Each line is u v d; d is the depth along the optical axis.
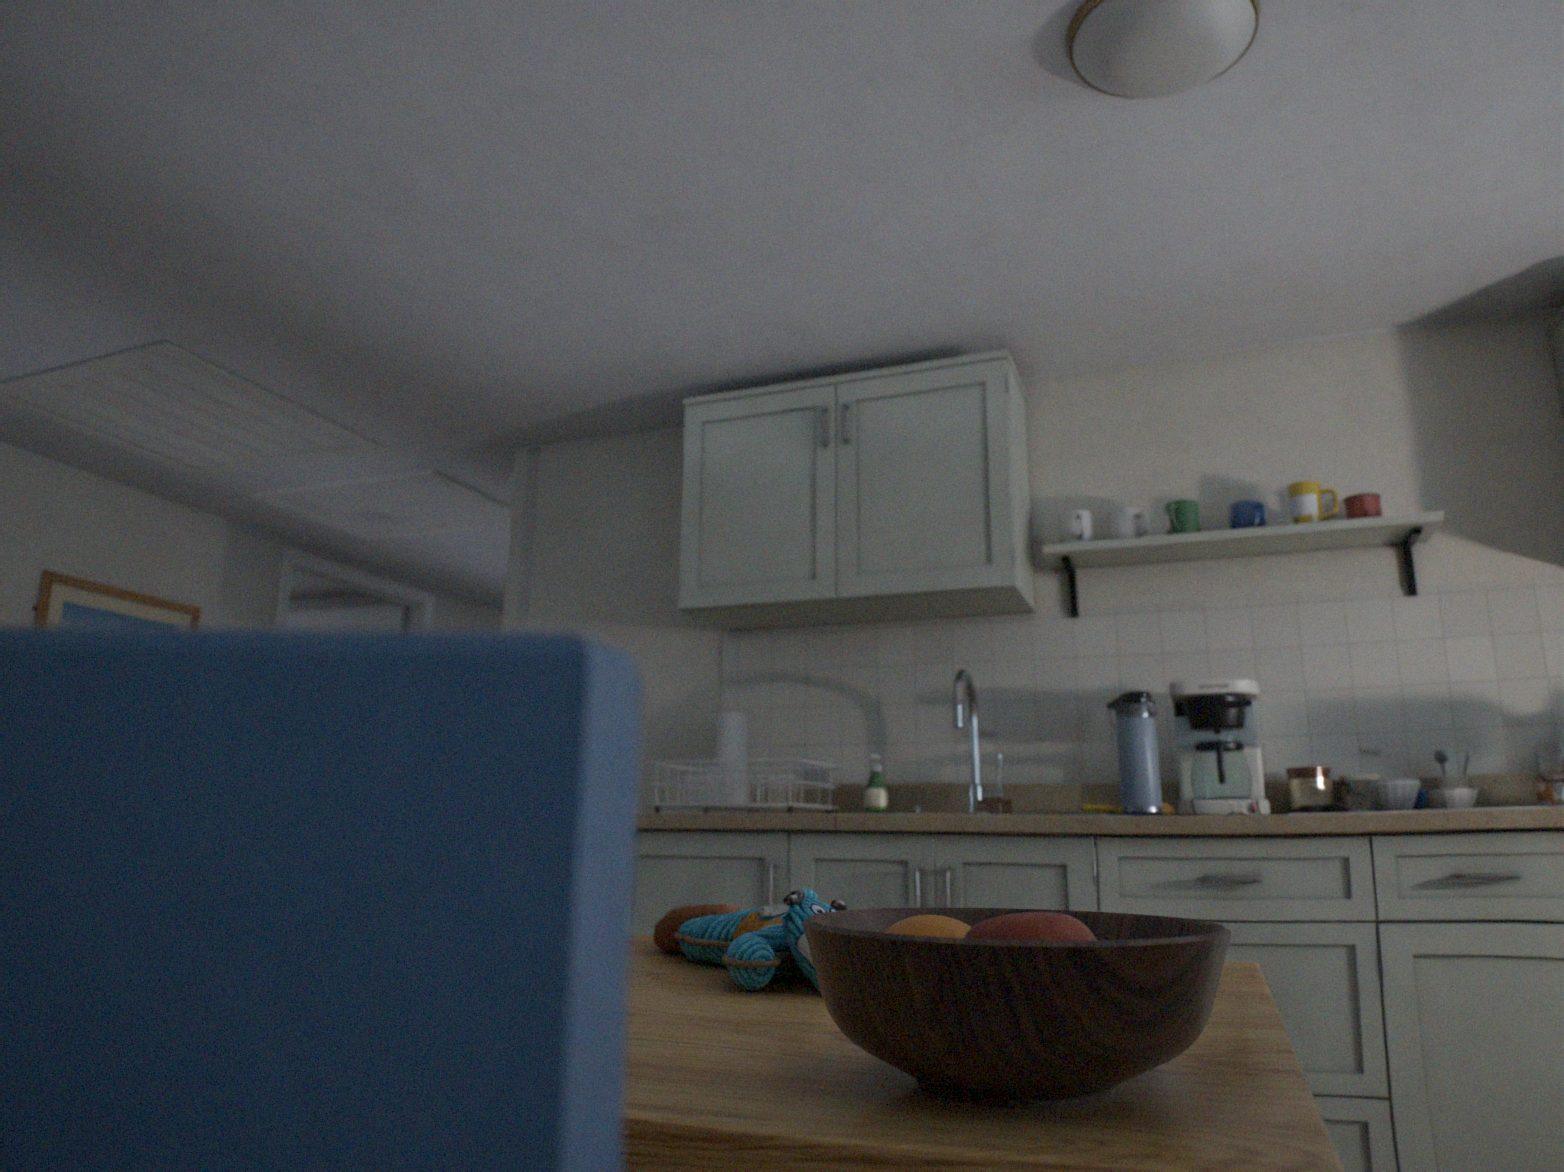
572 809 0.162
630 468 3.456
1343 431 2.691
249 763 0.164
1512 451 2.531
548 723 0.165
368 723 0.166
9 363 2.990
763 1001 0.778
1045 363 2.941
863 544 2.743
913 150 2.038
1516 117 1.885
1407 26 1.676
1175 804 2.600
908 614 2.909
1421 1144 1.786
